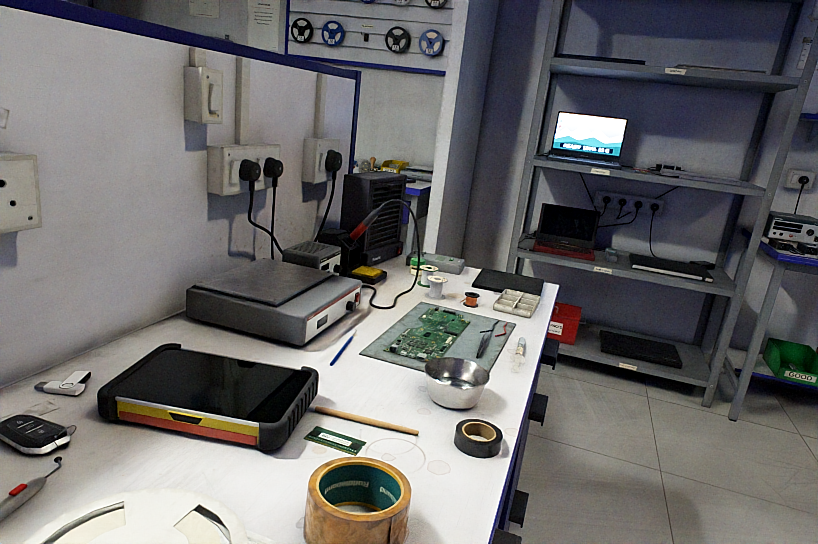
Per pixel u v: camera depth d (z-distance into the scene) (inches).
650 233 112.76
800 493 79.54
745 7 101.44
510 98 117.01
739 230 109.89
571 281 122.01
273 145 42.70
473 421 27.84
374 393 30.73
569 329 108.21
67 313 29.83
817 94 101.24
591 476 76.95
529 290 51.58
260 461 24.06
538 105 97.75
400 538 19.77
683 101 107.65
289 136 47.21
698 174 98.21
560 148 108.97
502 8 113.51
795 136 103.64
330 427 27.10
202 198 38.19
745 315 113.13
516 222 103.65
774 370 103.16
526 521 66.83
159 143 33.55
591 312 122.26
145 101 31.96
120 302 33.11
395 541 19.44
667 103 108.53
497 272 56.22
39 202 25.63
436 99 121.73
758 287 111.24
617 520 69.04
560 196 118.54
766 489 79.36
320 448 25.41
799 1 97.76
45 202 27.40
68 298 29.70
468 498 23.35
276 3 127.70
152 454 23.72
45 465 22.42
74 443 23.87
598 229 117.76
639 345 109.92
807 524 73.22
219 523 20.16
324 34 123.71
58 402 26.58
